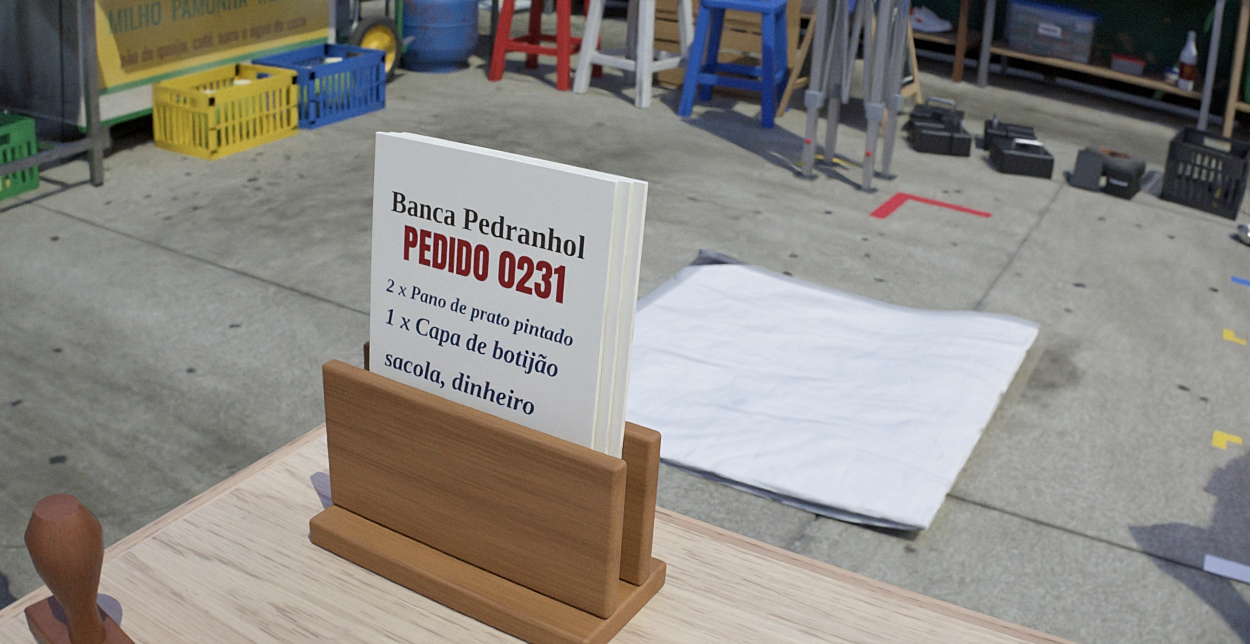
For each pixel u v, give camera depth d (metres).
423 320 0.417
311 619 0.404
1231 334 2.619
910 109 4.675
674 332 2.427
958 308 2.656
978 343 2.354
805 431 2.002
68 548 0.327
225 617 0.399
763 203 3.305
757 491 1.864
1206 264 3.116
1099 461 2.004
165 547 0.435
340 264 2.693
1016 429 2.109
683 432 2.016
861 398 2.140
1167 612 1.574
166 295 2.471
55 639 0.351
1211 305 2.800
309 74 3.750
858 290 2.721
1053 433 2.099
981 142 4.241
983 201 3.499
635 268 0.372
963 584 1.646
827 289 2.703
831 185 3.526
